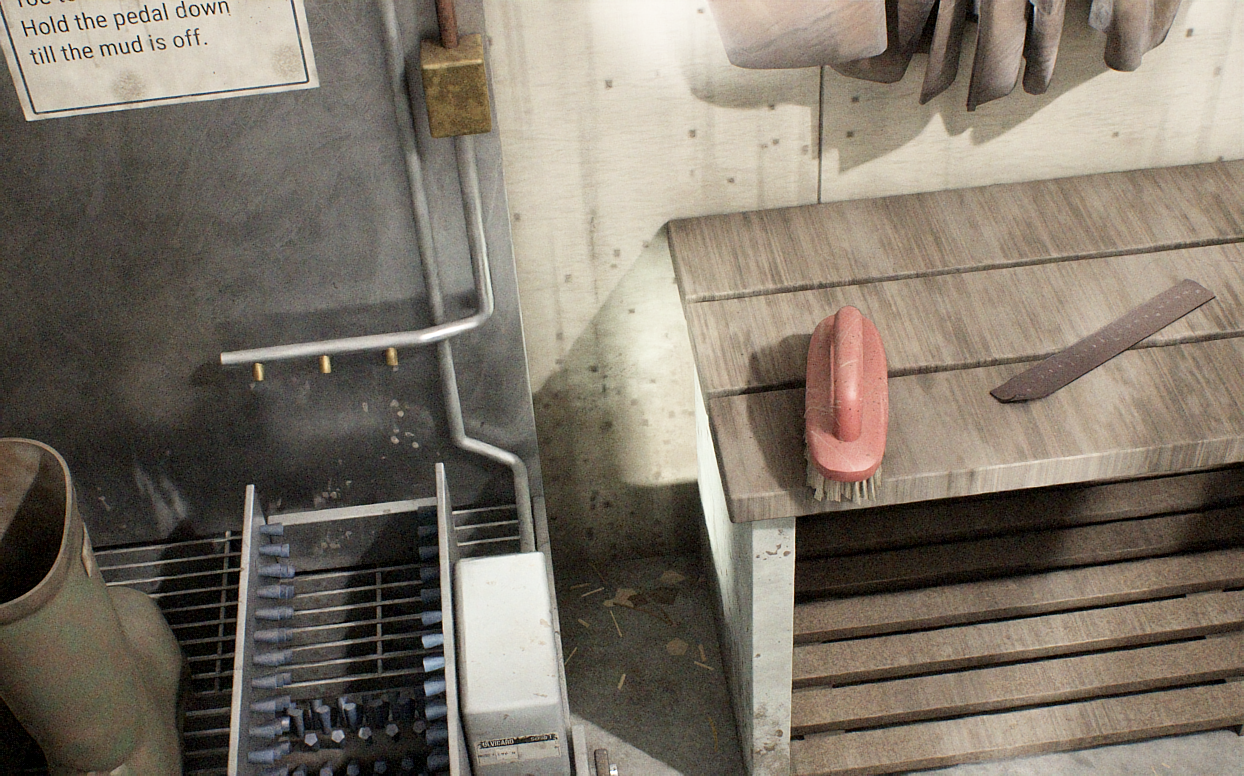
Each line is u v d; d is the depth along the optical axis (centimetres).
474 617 144.5
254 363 151.3
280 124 139.2
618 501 178.3
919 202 153.5
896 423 132.2
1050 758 162.3
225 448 162.8
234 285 149.8
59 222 143.1
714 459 156.2
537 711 138.2
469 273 151.9
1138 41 133.3
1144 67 148.6
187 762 150.0
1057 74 148.1
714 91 145.5
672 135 148.1
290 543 162.6
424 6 133.4
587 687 171.9
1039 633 168.1
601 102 145.0
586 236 154.4
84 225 143.6
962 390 134.6
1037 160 154.2
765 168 151.6
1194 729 160.0
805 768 157.8
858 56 135.8
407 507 161.7
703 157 150.0
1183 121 153.0
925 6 135.6
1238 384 133.4
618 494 177.6
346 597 163.9
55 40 131.5
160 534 169.7
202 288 149.6
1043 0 131.1
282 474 166.0
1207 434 129.4
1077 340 138.4
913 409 133.3
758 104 146.9
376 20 133.8
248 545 150.8
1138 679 163.2
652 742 166.4
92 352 153.0
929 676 165.0
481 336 157.0
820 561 176.9
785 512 129.1
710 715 168.4
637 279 158.5
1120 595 171.7
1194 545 176.5
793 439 131.5
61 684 123.1
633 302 160.3
